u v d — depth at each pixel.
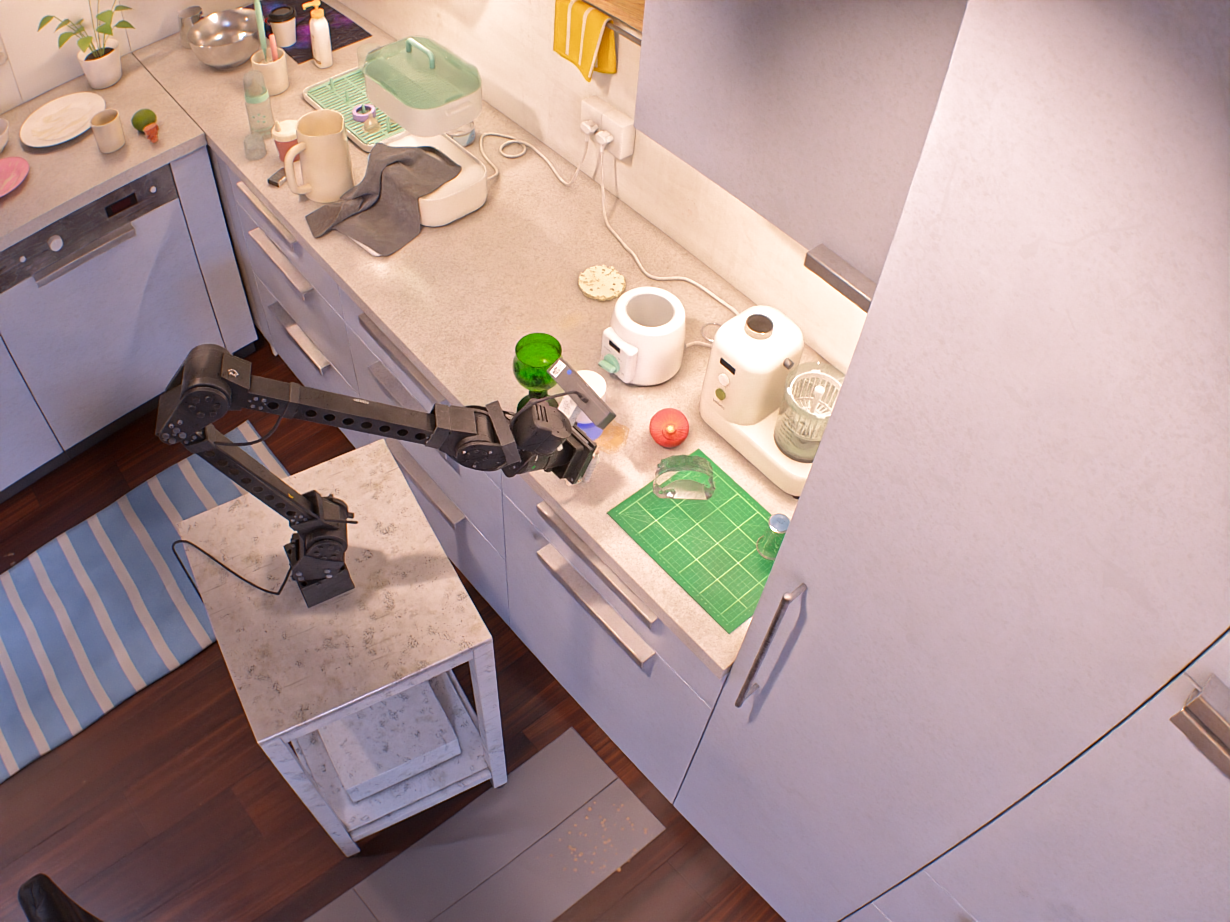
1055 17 0.575
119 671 2.332
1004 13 0.606
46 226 2.119
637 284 2.012
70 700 2.264
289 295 2.444
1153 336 0.649
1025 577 0.894
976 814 1.171
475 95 1.879
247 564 1.651
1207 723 0.733
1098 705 0.889
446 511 2.207
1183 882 0.889
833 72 1.089
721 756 1.756
